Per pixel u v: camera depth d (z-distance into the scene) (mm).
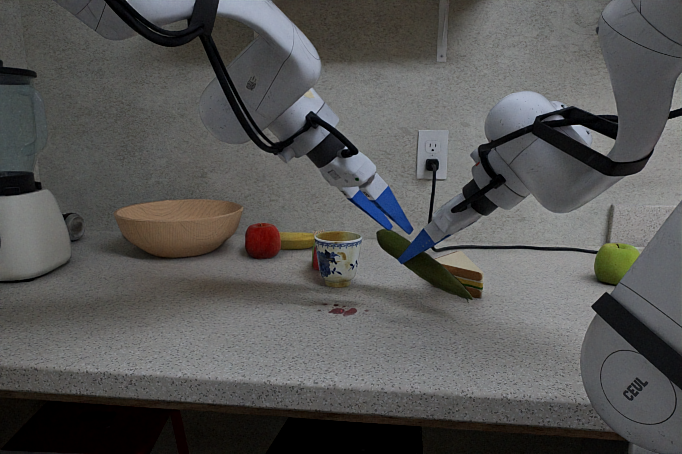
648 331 273
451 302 794
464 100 1138
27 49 1222
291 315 735
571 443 1281
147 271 942
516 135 513
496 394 529
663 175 1126
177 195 1258
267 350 623
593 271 966
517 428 618
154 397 572
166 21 425
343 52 1145
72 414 990
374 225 1220
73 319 714
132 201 1274
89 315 729
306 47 495
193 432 1394
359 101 1163
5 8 1159
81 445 896
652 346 270
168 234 970
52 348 623
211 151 1225
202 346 632
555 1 1077
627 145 440
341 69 1153
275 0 1137
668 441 280
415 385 543
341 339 656
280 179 1221
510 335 673
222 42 1169
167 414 1017
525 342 652
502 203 632
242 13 440
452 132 1155
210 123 522
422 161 1171
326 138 617
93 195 1282
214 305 773
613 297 304
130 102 1222
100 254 1058
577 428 526
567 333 681
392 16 1118
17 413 1234
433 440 1321
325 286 865
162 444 1413
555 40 1093
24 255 861
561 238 1178
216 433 1387
